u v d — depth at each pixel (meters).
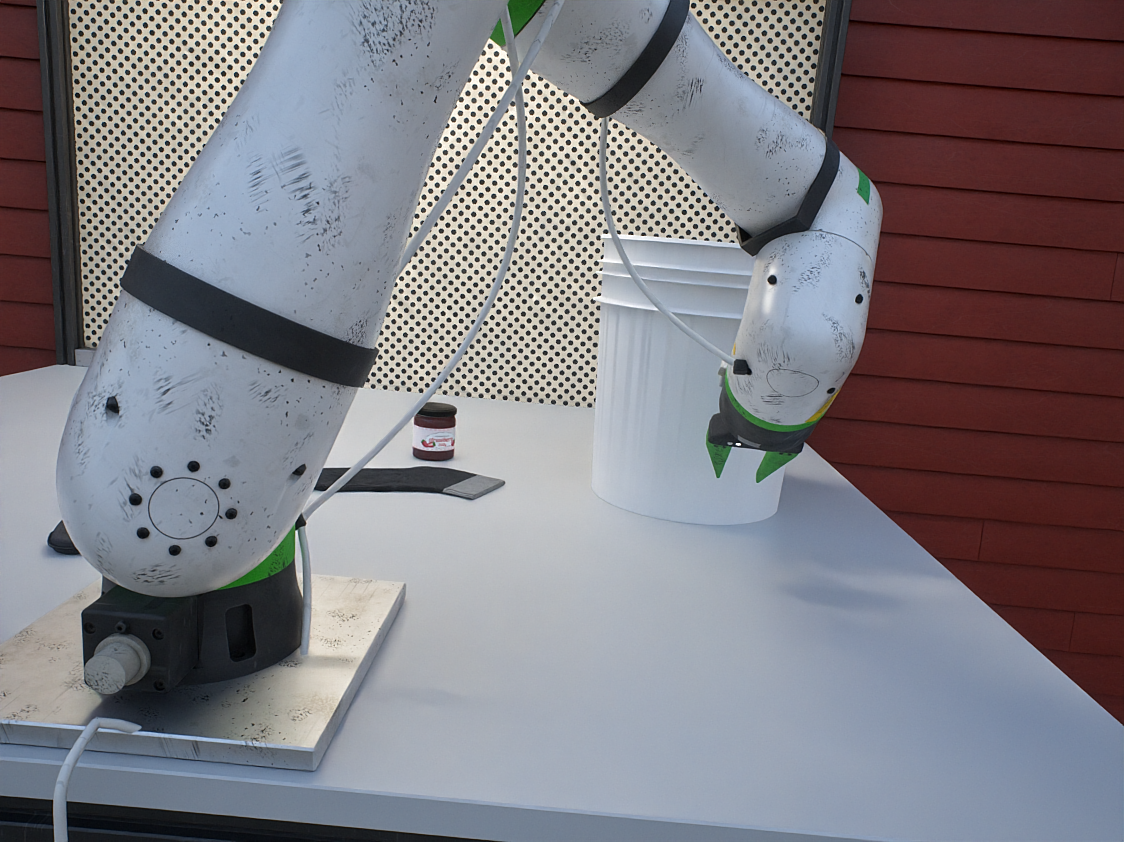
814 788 0.535
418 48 0.381
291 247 0.369
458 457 1.273
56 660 0.578
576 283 1.708
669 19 0.601
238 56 1.632
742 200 0.696
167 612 0.518
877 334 1.780
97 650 0.513
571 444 1.419
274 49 0.379
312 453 0.411
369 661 0.633
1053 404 1.800
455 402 1.696
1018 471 1.829
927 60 1.655
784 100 1.620
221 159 0.373
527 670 0.654
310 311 0.378
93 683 0.499
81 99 1.658
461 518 0.997
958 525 1.866
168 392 0.365
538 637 0.711
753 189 0.685
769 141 0.665
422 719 0.575
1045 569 1.884
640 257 1.010
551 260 1.700
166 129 1.666
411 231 1.695
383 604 0.710
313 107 0.370
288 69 0.372
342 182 0.376
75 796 0.502
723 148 0.664
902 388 1.802
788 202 0.690
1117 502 1.843
